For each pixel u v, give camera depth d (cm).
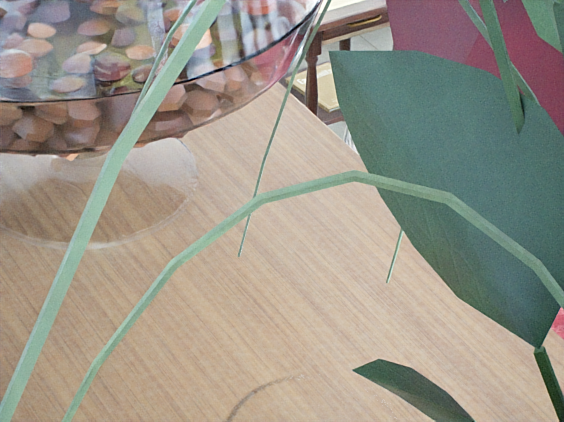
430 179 30.1
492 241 29.3
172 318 64.2
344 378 61.2
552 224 28.4
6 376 61.5
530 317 29.2
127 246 68.1
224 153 73.7
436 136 29.6
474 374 61.4
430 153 29.8
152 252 67.7
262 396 60.5
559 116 39.7
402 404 60.1
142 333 63.5
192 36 10.6
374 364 27.4
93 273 66.6
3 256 67.6
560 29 23.1
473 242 29.7
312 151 73.7
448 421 26.2
